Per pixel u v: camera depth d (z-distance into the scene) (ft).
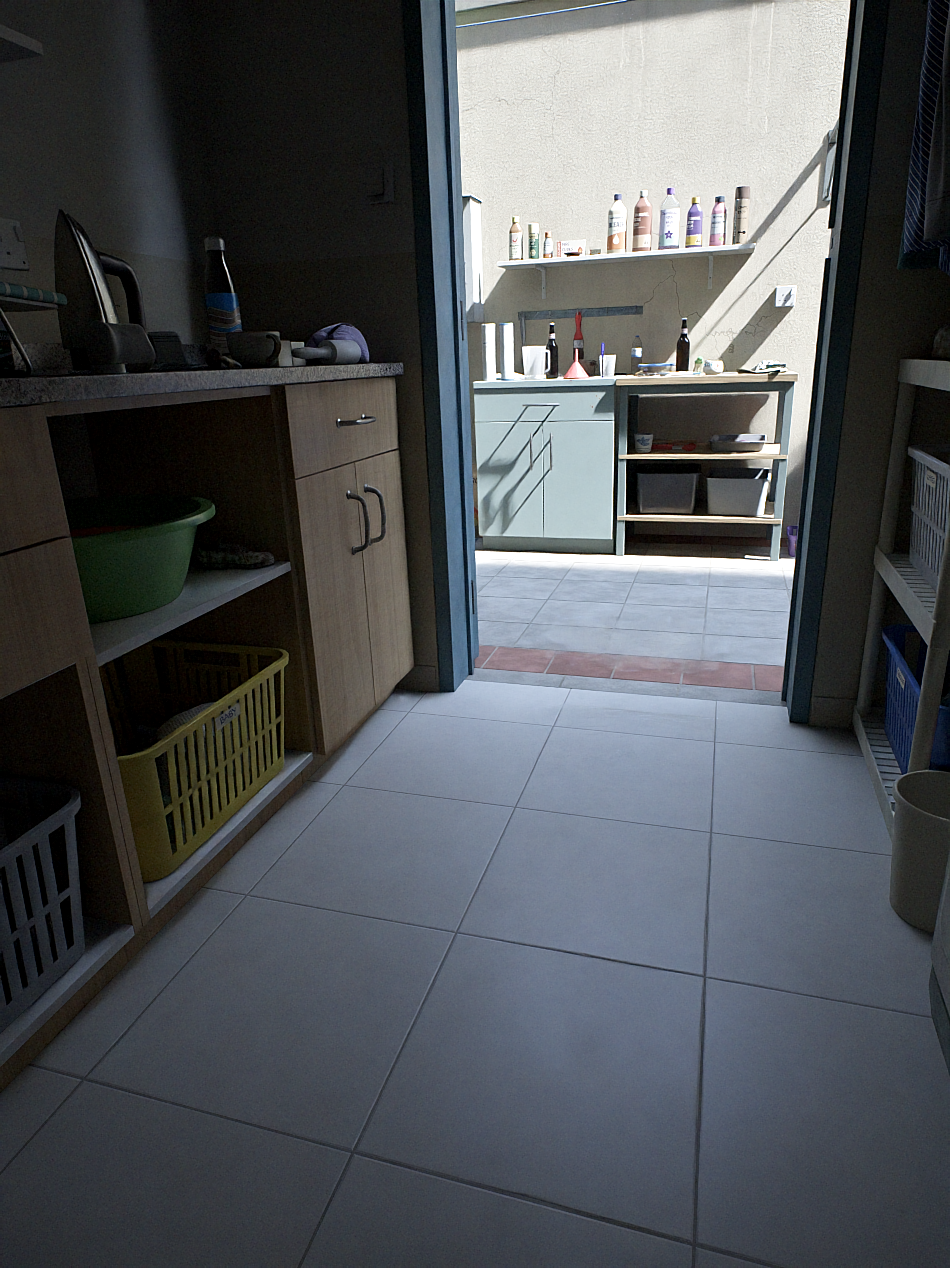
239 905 4.609
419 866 4.904
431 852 5.039
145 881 4.301
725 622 9.083
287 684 5.570
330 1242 2.824
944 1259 2.703
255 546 5.276
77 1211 2.960
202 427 5.099
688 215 11.602
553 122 12.006
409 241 6.214
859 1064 3.446
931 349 5.453
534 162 12.257
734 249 11.307
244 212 6.515
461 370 6.924
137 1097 3.415
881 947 4.109
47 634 3.280
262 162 6.341
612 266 12.419
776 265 11.778
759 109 11.218
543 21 11.619
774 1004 3.777
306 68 6.018
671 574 11.113
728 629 8.854
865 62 5.061
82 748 3.684
